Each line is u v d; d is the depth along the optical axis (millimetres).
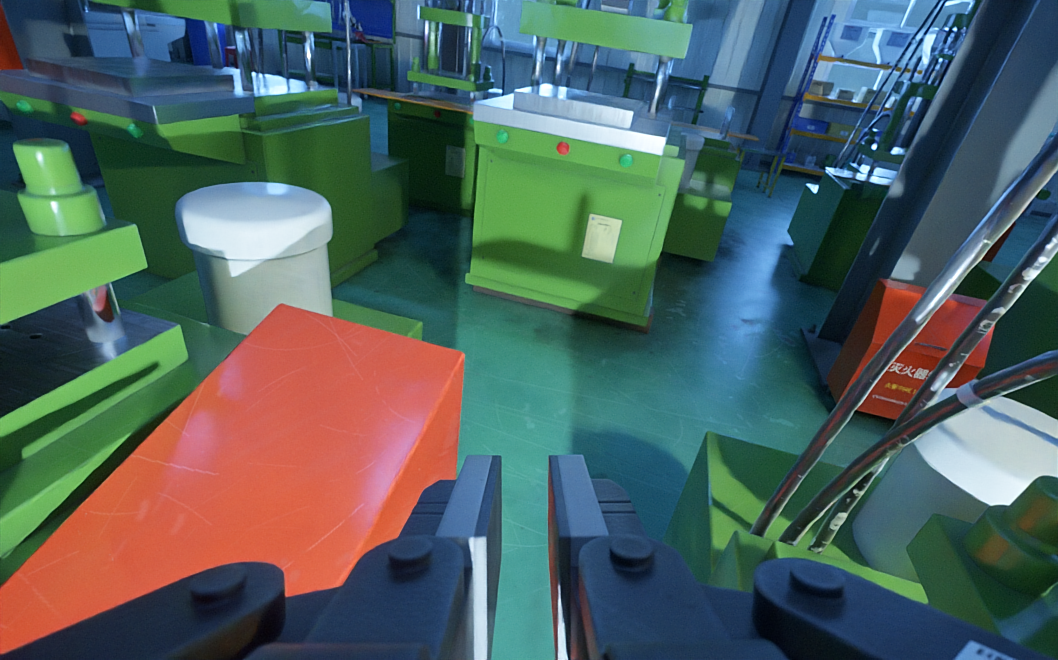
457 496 78
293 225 991
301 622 55
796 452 2059
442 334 2465
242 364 657
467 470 90
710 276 3594
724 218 3503
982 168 1995
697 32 7439
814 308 3352
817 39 7115
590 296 2530
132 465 552
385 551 60
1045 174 564
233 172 2137
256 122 2049
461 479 86
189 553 493
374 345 692
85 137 3492
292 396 627
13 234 558
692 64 7646
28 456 562
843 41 6621
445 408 663
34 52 3105
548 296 2614
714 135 4019
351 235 2810
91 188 589
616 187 2241
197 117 1838
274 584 53
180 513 519
